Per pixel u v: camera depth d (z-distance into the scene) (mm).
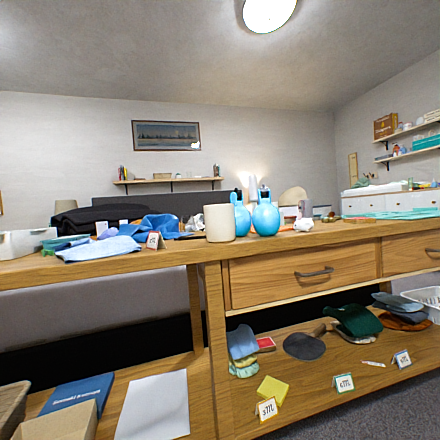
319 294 600
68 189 2714
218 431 510
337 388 643
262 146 3458
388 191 2549
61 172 2691
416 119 2664
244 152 3373
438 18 2003
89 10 1645
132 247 491
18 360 770
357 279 632
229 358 759
